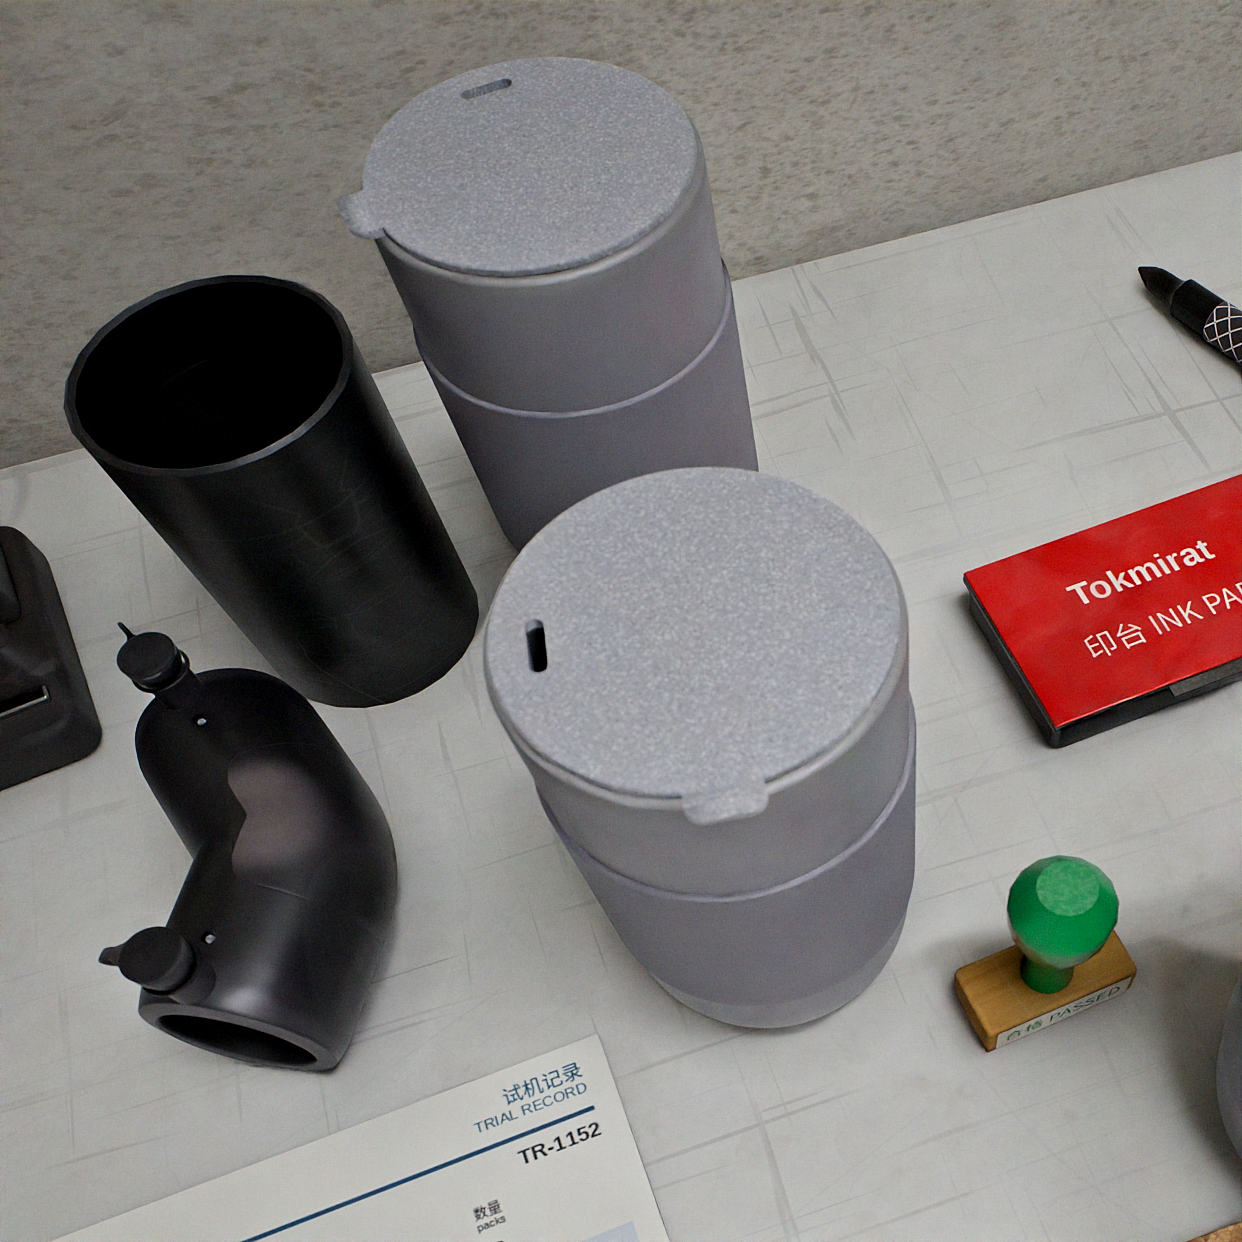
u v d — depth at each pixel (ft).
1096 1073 1.099
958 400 1.439
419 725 1.267
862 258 1.542
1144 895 1.170
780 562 0.759
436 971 1.153
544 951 1.159
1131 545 1.274
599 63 0.969
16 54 1.120
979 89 1.454
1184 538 1.276
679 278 0.941
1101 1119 1.082
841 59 1.370
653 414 1.011
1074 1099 1.090
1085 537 1.279
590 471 1.042
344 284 1.405
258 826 1.014
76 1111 1.104
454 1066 1.114
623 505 0.781
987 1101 1.091
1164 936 1.153
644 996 1.139
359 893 1.051
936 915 1.166
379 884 1.077
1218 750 1.235
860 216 1.547
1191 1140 1.072
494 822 1.218
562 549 0.767
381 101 1.253
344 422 1.018
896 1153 1.073
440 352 0.973
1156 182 1.589
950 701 1.266
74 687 1.247
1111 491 1.377
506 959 1.157
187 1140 1.091
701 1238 1.046
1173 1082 1.094
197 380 1.122
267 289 1.065
